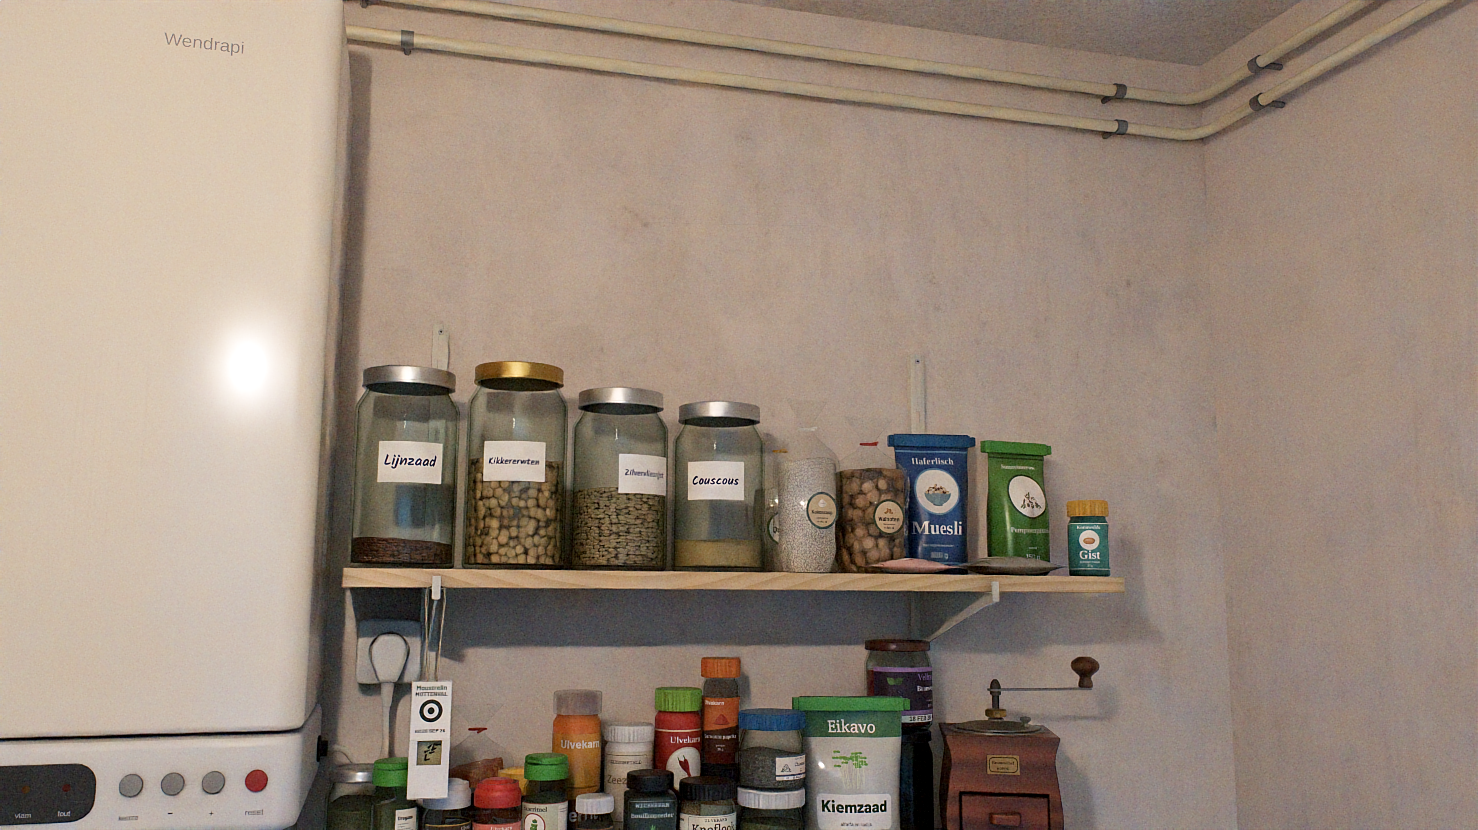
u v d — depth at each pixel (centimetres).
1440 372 127.7
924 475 142.9
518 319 138.5
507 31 142.7
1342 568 139.5
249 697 98.0
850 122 153.2
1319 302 144.8
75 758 94.4
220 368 100.8
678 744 126.3
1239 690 155.3
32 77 99.9
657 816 117.0
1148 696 153.8
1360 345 138.4
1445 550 126.1
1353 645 137.4
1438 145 129.3
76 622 95.5
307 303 103.4
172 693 96.6
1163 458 159.0
